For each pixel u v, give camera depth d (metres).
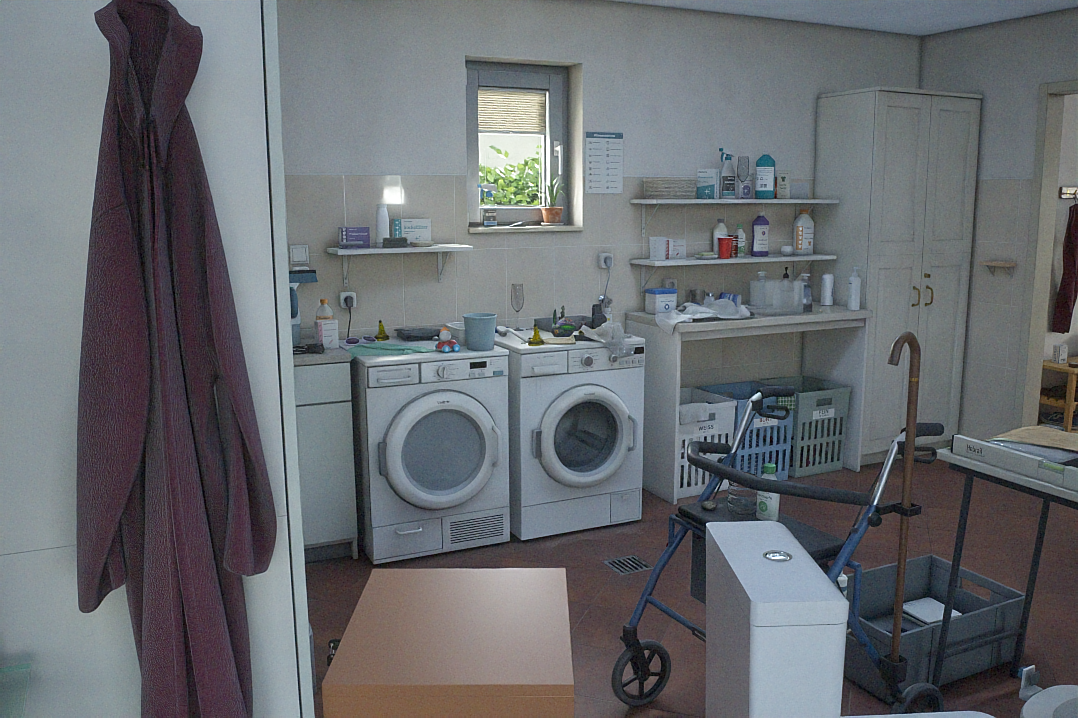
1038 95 4.559
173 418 1.015
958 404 5.150
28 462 1.091
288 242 3.852
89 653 1.155
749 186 4.707
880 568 3.033
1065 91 4.413
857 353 4.774
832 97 4.827
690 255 4.738
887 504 2.172
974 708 2.562
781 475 4.701
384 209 3.870
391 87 3.936
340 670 1.457
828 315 4.542
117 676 1.175
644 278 4.635
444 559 3.696
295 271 3.825
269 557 1.190
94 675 1.162
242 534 1.089
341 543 3.713
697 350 4.852
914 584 3.121
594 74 4.342
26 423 1.083
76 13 1.038
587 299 4.517
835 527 4.024
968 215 4.949
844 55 4.973
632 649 2.561
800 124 4.915
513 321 4.362
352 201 3.942
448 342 3.668
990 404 4.982
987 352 4.974
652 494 4.500
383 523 3.592
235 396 1.057
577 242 4.443
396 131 3.976
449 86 4.046
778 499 2.362
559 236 4.396
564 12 4.226
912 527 4.011
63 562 1.125
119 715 1.184
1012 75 4.684
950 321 5.017
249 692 1.214
